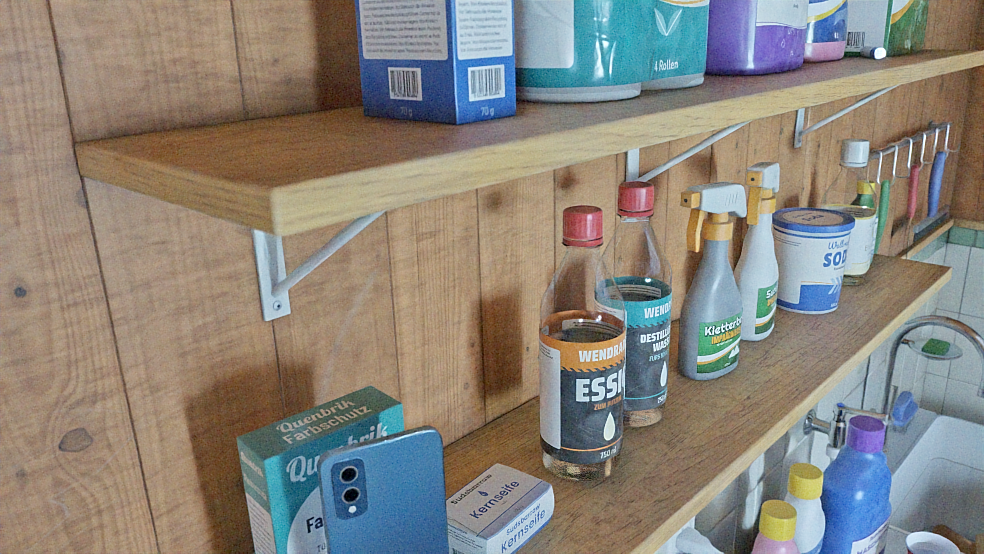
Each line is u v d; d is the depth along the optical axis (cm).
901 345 195.8
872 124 148.4
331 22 56.8
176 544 56.1
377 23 49.5
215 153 39.4
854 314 104.4
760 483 140.2
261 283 56.4
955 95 189.7
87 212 47.0
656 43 59.4
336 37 57.4
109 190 47.7
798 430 149.8
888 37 98.9
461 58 45.9
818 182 133.6
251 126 49.7
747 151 111.0
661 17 59.4
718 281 84.3
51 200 45.3
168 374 53.0
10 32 42.0
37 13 42.8
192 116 50.6
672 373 89.1
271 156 37.8
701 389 85.1
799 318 103.7
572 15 54.1
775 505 108.7
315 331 61.4
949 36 175.6
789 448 148.0
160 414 53.2
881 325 100.4
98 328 48.8
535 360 83.7
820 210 108.8
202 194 34.7
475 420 78.2
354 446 44.2
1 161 43.0
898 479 170.1
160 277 51.2
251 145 41.6
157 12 47.6
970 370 214.5
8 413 45.9
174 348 53.0
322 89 57.4
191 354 54.0
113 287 49.1
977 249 205.7
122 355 50.4
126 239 49.1
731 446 73.7
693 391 84.7
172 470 54.7
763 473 140.3
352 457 44.1
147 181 38.8
